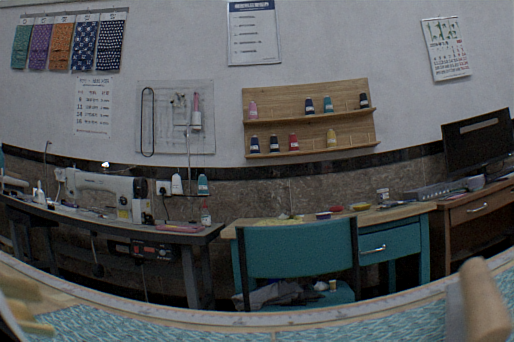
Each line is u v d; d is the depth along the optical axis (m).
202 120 2.020
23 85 2.086
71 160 1.831
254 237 0.952
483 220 1.562
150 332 0.176
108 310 0.205
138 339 0.153
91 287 1.380
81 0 2.417
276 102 2.078
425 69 2.170
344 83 2.129
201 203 1.770
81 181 1.382
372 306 0.241
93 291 0.252
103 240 1.591
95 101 2.066
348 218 0.986
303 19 2.354
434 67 2.152
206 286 1.299
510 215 1.542
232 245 1.135
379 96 2.097
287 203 1.777
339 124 2.007
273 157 1.918
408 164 1.861
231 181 1.841
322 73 2.177
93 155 1.890
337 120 2.019
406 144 1.941
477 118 1.836
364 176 1.842
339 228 0.962
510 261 0.227
